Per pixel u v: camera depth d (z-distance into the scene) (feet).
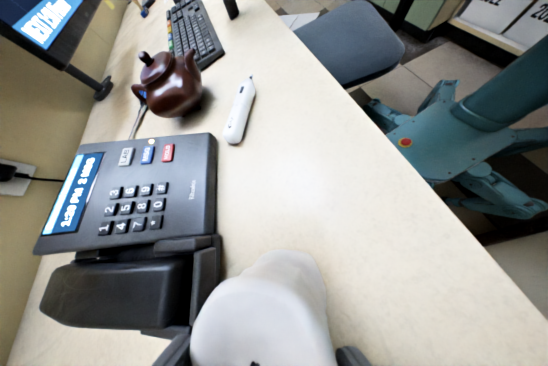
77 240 0.440
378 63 1.377
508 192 1.343
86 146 0.569
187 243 0.367
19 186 0.910
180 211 0.468
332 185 0.413
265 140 0.552
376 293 0.310
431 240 0.305
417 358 0.263
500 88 1.244
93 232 0.448
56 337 0.624
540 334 0.226
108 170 0.528
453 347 0.252
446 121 1.625
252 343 0.182
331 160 0.437
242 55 0.795
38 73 1.230
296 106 0.549
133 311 0.292
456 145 1.526
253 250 0.436
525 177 1.839
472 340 0.248
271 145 0.535
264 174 0.506
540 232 1.453
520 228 1.622
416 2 2.586
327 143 0.458
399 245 0.321
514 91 1.190
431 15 2.469
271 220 0.445
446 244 0.295
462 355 0.246
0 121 0.957
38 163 1.036
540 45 1.008
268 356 0.174
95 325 0.305
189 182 0.506
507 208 1.356
